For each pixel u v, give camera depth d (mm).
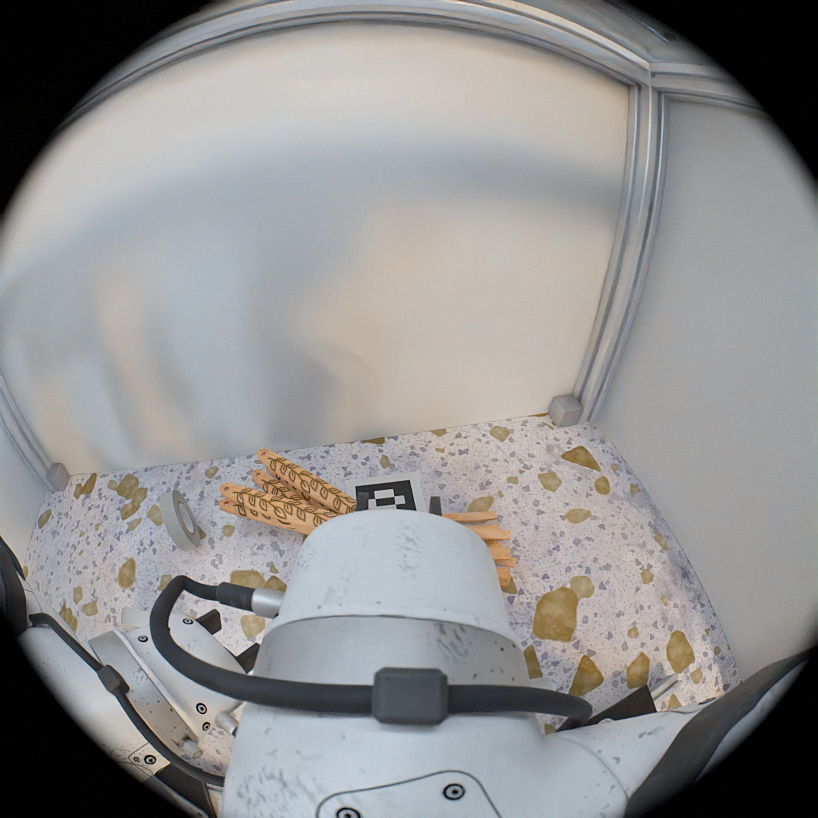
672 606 274
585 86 207
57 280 199
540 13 118
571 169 284
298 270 310
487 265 352
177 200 220
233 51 128
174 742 63
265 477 362
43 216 136
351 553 96
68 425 319
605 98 216
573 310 415
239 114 184
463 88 212
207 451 427
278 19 105
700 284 269
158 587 280
